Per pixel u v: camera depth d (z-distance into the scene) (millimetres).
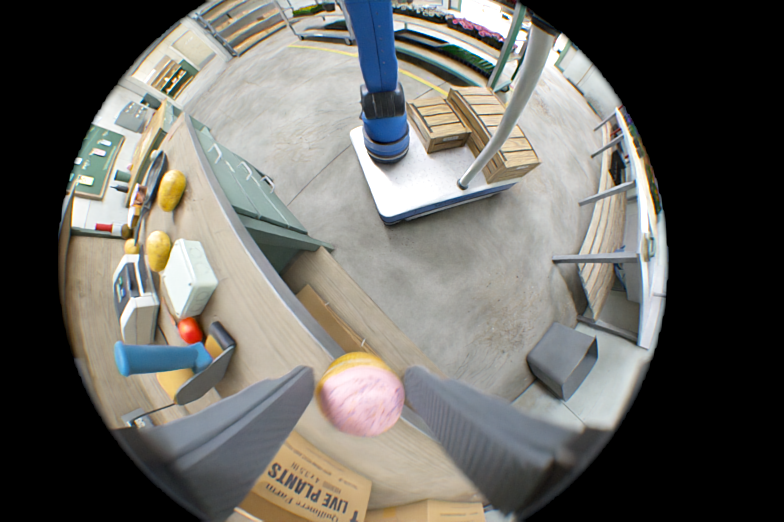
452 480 189
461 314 1002
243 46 1287
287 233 617
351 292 879
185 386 146
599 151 507
